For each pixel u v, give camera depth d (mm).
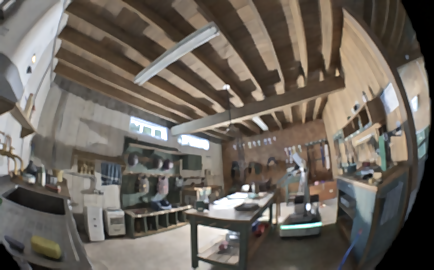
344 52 1148
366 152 974
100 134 2211
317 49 1407
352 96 1291
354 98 1237
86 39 1220
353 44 842
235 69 1974
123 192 2216
